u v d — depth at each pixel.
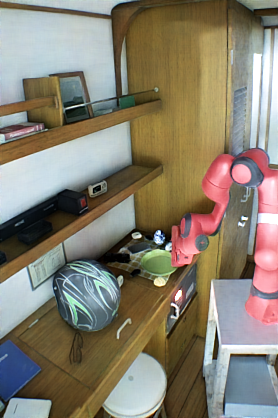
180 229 1.327
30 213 1.143
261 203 1.050
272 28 2.006
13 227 1.076
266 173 1.021
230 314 1.207
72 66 1.286
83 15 1.273
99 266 1.188
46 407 0.851
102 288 1.111
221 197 1.181
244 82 1.578
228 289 1.352
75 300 1.082
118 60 1.533
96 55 1.406
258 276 1.136
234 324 1.154
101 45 1.425
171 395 1.560
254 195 2.472
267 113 2.216
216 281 1.413
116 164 1.675
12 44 1.019
